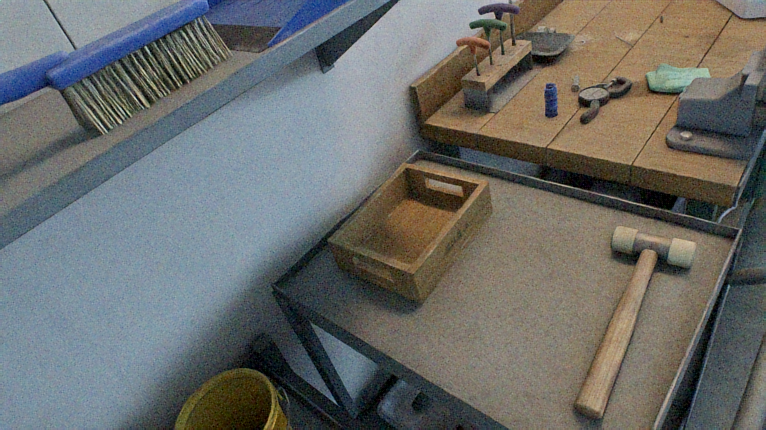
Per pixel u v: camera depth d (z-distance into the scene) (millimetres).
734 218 1503
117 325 721
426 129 1103
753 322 1421
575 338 648
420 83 1049
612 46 1149
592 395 561
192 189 752
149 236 721
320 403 884
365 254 771
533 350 650
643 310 654
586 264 736
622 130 896
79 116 424
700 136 809
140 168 685
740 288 1514
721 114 781
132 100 455
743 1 1079
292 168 886
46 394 671
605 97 961
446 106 1127
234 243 837
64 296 655
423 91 1064
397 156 1098
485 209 847
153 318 762
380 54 972
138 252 715
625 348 601
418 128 1127
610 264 725
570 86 1059
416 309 752
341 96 926
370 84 974
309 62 850
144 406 791
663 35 1129
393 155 1087
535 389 609
